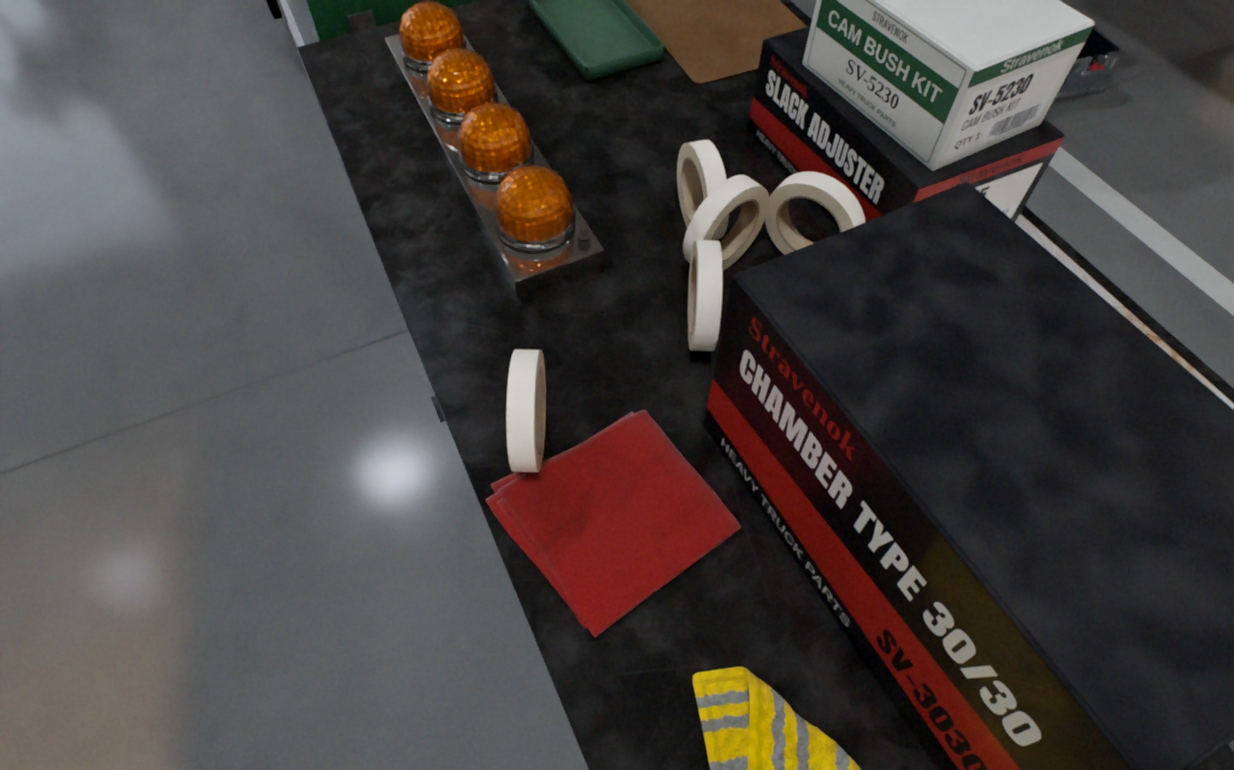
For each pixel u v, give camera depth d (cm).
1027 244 59.7
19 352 205.5
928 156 77.3
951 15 73.4
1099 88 264.4
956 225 61.0
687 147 85.2
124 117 264.8
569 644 63.7
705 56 112.0
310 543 172.9
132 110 267.1
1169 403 51.0
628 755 58.7
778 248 88.6
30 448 188.1
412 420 191.6
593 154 99.9
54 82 277.4
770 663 62.6
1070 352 53.6
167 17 302.0
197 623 162.6
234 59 284.4
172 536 174.2
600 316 84.0
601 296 85.7
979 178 79.8
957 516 46.5
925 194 77.5
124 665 157.6
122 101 270.2
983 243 59.8
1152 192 237.1
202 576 168.6
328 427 190.7
